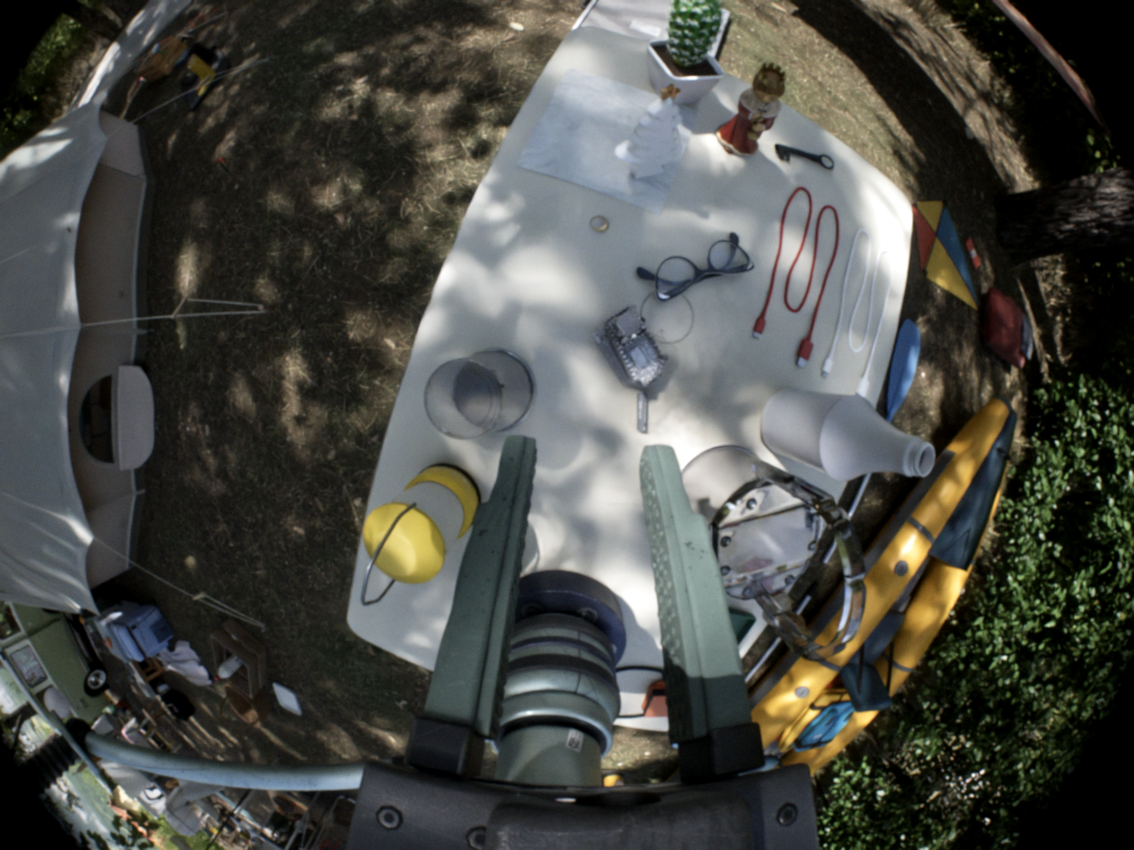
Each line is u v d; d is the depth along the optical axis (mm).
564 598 373
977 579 1112
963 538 794
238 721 1576
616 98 335
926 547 824
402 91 960
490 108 966
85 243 651
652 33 848
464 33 907
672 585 83
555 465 402
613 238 365
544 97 340
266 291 1093
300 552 1235
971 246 863
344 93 962
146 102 916
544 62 923
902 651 975
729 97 324
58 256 502
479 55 927
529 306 380
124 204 839
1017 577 697
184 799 869
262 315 1106
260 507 1218
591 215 362
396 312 1083
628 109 337
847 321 359
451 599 435
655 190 352
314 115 979
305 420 1151
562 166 353
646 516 119
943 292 939
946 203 844
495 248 372
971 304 919
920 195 881
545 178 358
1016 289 859
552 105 341
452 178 1007
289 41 874
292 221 1049
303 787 156
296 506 1201
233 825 2339
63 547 699
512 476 112
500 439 401
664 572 90
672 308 372
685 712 57
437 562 278
